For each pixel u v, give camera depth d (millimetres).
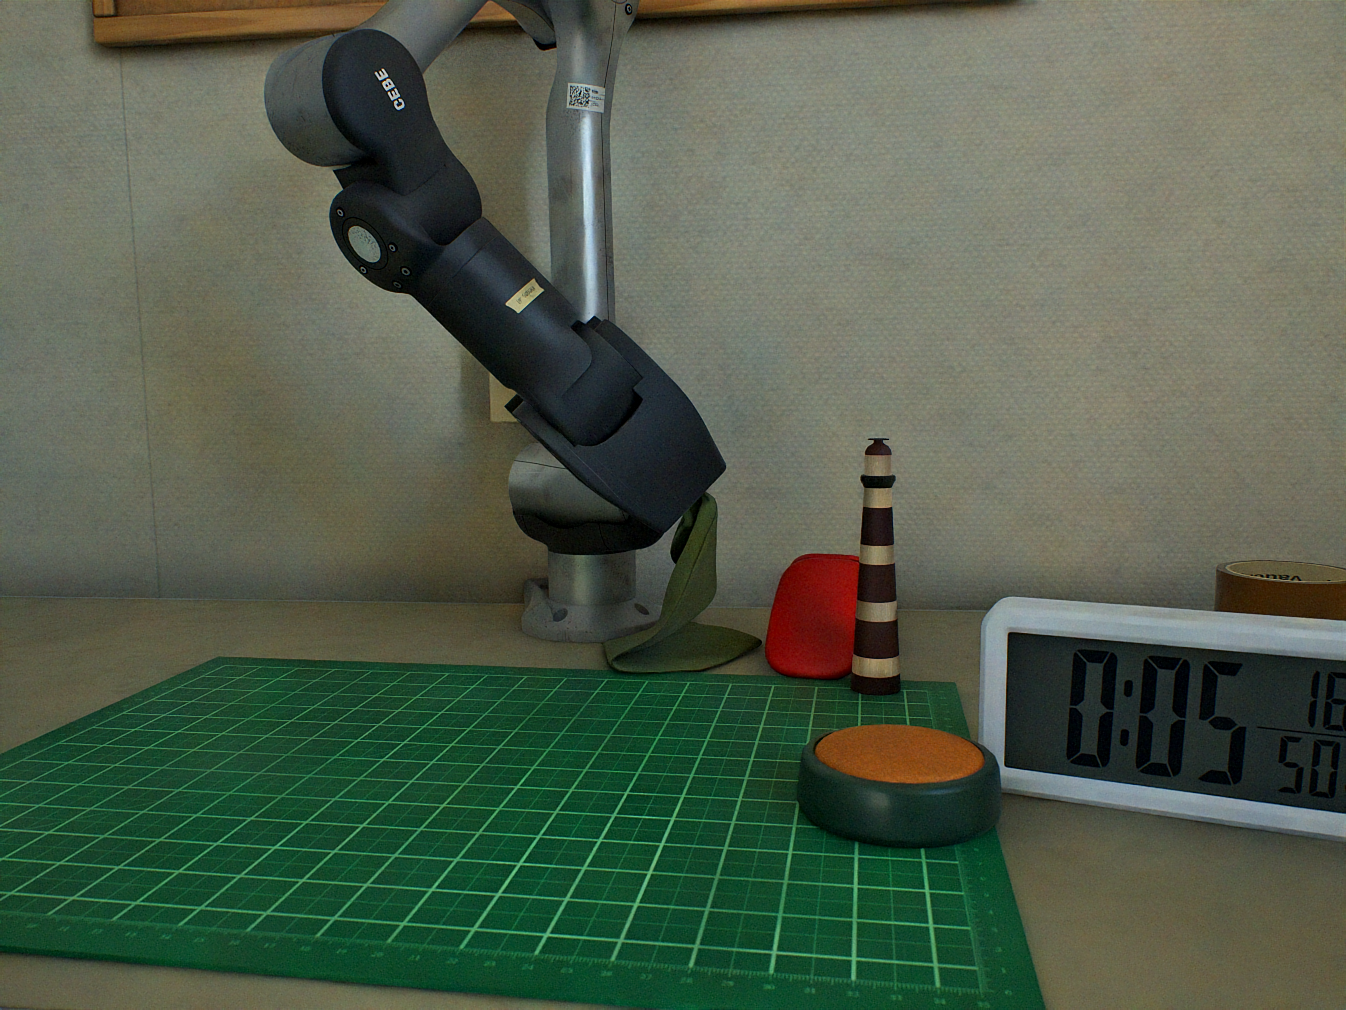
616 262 901
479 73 895
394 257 643
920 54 851
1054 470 878
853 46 856
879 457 628
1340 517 855
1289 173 829
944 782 438
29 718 626
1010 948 361
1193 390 857
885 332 881
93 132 943
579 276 779
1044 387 870
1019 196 855
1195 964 355
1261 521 863
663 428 680
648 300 901
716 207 885
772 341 893
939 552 897
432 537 950
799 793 472
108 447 978
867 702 627
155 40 907
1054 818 471
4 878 421
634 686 665
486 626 838
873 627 636
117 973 358
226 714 620
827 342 887
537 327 656
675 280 896
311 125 609
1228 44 823
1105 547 880
